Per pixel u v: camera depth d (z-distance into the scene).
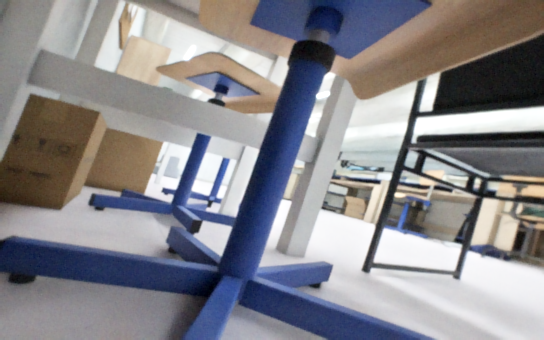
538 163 0.776
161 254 0.549
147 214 0.935
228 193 1.321
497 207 2.891
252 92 1.009
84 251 0.342
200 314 0.252
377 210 4.205
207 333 0.224
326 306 0.341
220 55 0.790
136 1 1.142
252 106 1.127
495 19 0.341
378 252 1.266
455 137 0.736
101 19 1.085
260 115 1.351
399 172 0.813
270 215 0.381
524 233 3.241
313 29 0.410
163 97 0.664
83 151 0.728
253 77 0.892
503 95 0.653
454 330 0.495
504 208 2.832
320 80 0.400
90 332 0.269
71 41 1.031
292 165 0.394
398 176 0.813
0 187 0.670
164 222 0.867
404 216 3.386
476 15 0.355
